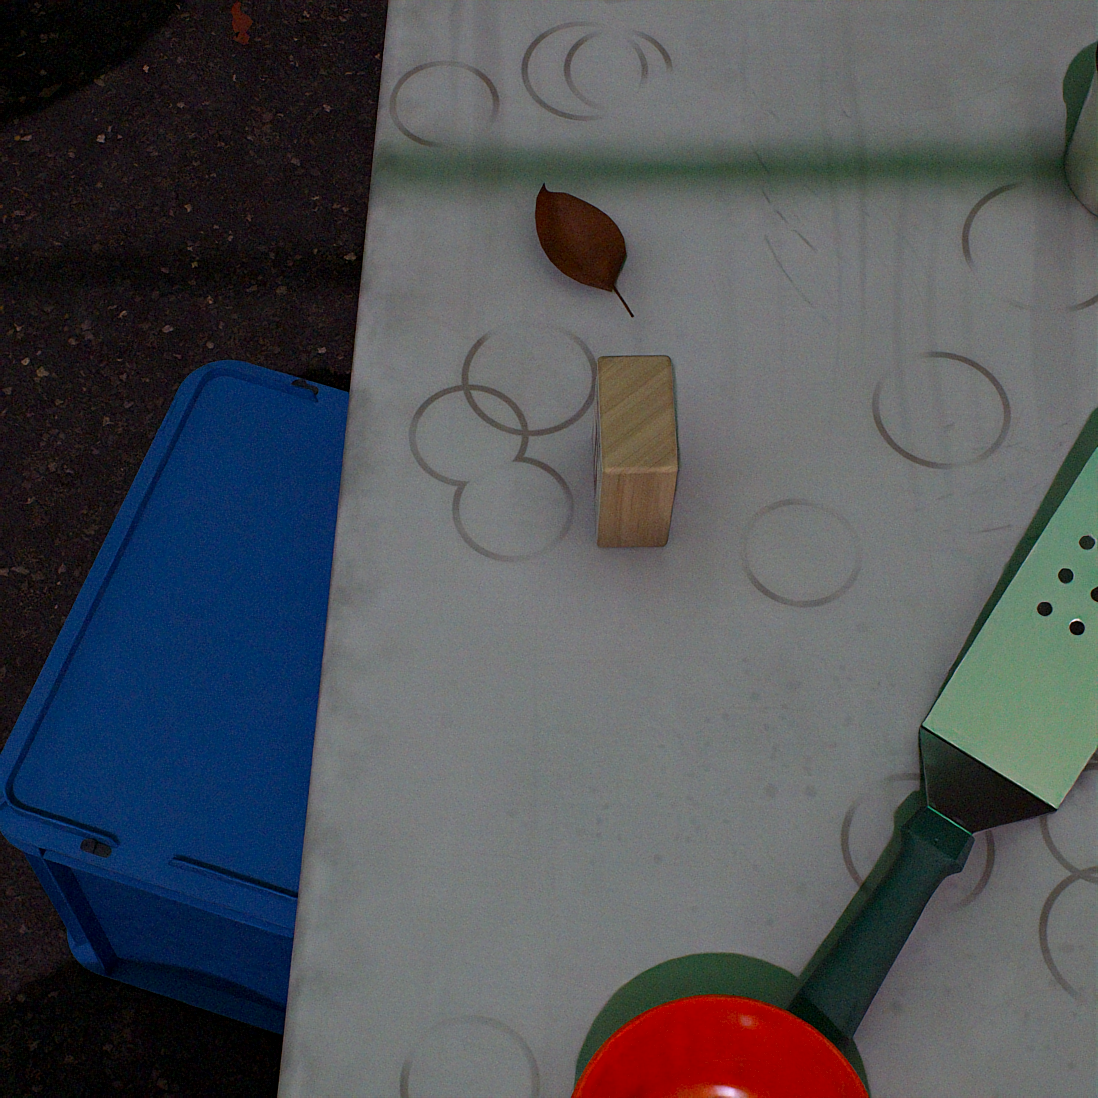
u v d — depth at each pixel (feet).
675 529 3.579
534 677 3.449
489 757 3.384
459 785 3.361
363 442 3.648
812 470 3.636
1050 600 3.415
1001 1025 3.199
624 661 3.465
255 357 6.595
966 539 3.579
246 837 4.769
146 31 7.182
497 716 3.417
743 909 3.275
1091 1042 3.190
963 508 3.606
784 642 3.485
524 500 3.600
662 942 3.249
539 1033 3.182
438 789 3.358
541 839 3.322
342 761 3.377
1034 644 3.406
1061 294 3.810
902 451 3.656
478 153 3.935
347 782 3.361
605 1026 3.188
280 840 4.767
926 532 3.584
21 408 6.497
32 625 6.162
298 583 5.063
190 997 5.613
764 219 3.876
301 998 3.205
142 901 5.101
